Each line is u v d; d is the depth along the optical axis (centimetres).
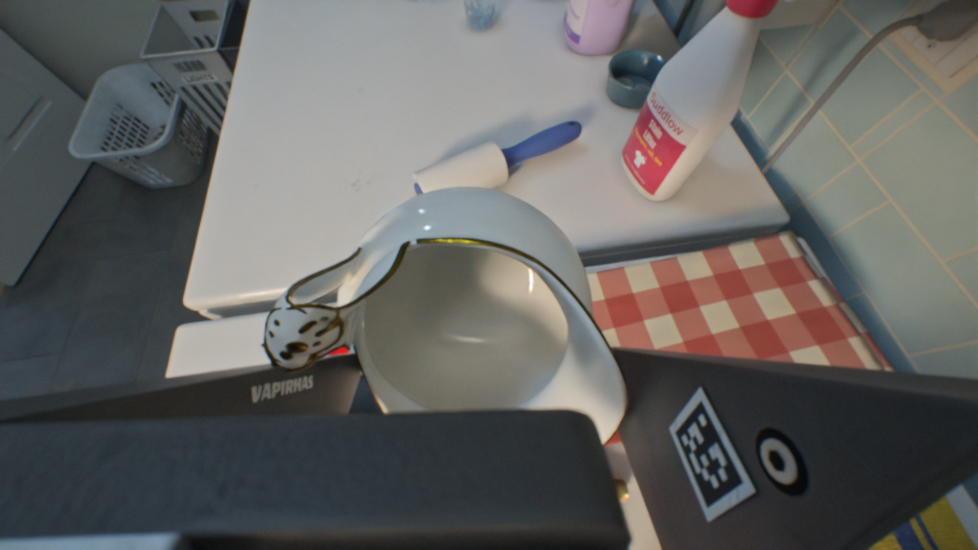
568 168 45.7
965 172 33.1
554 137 43.1
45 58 164.3
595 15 50.0
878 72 38.4
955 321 35.2
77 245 156.8
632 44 56.4
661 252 44.5
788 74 48.1
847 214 43.3
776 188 52.1
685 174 39.0
